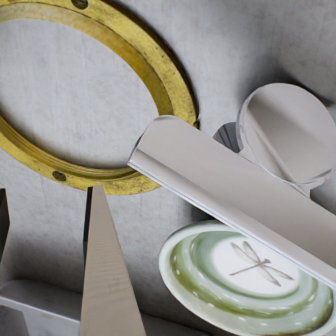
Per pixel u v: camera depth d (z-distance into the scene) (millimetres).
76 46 299
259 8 255
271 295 370
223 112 298
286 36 260
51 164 356
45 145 356
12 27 303
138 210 370
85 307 191
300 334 364
